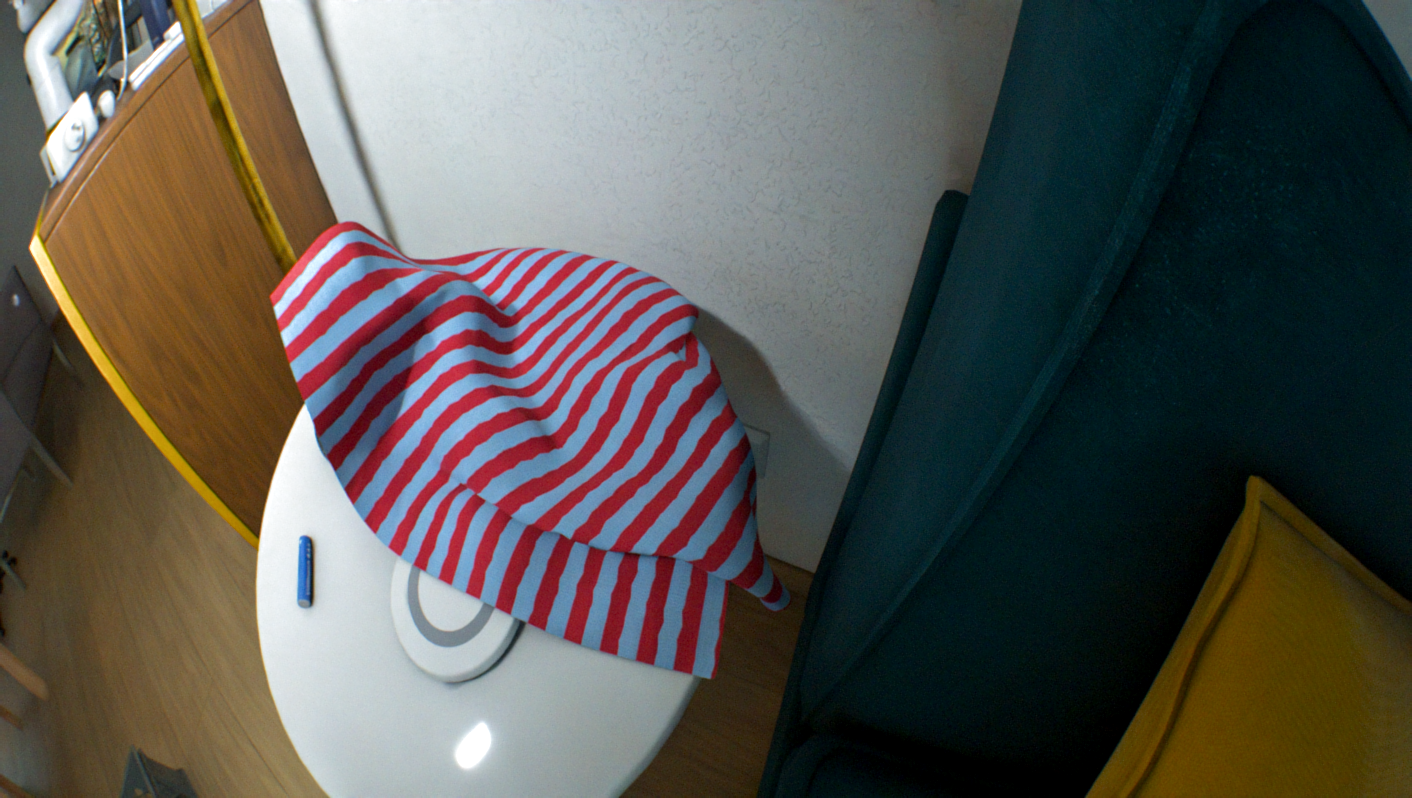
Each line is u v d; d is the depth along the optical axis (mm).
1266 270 60
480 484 291
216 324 462
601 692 258
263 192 334
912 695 281
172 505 836
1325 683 51
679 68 345
